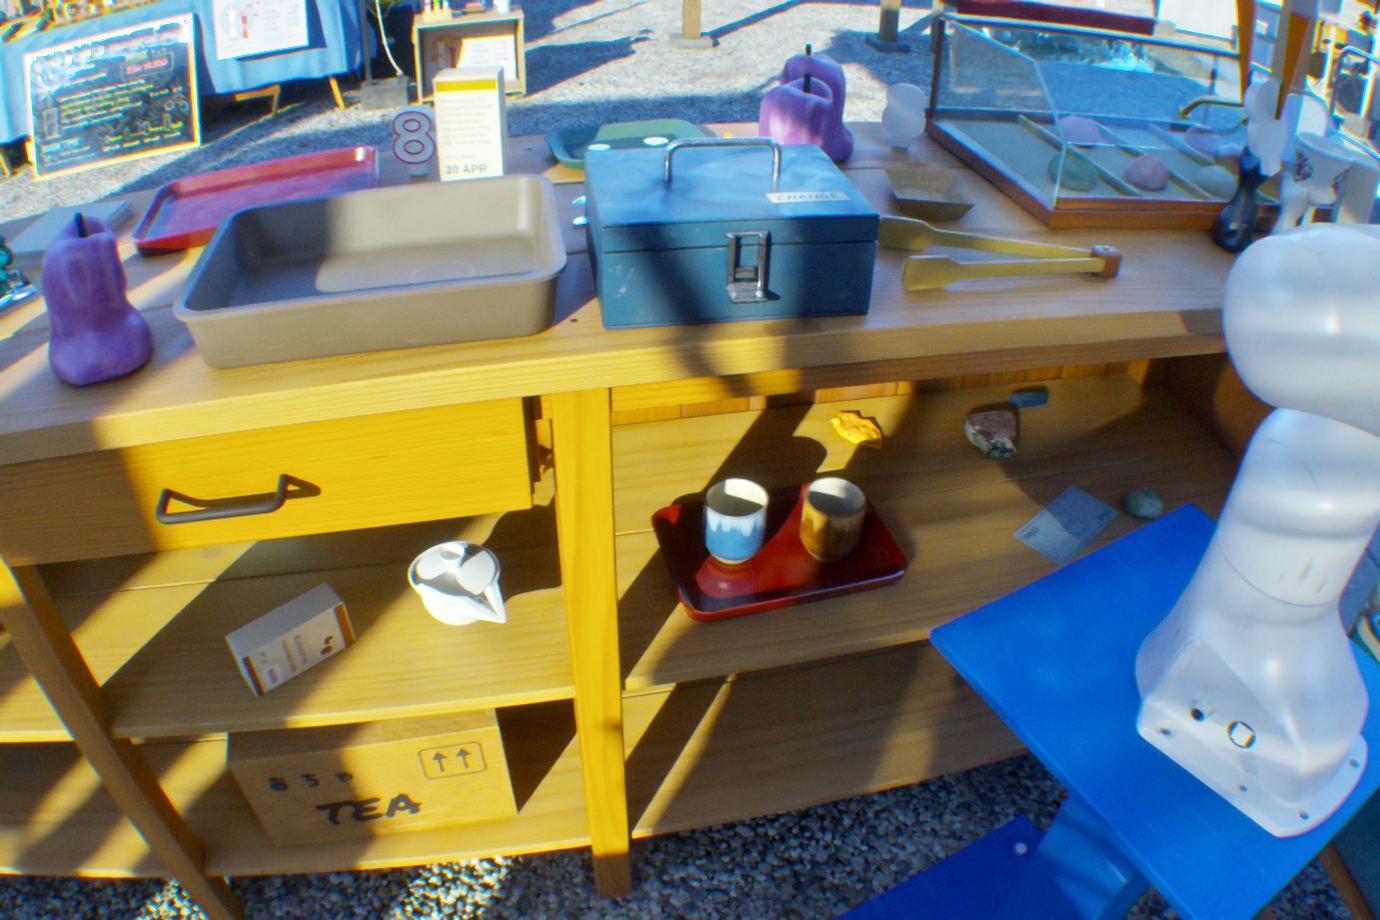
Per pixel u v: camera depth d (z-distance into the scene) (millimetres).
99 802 1091
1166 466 1252
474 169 901
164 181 3468
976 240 819
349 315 649
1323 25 6343
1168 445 1292
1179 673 616
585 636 889
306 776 1007
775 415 1329
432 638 990
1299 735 540
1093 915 782
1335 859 886
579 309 732
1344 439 508
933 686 1326
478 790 1096
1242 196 861
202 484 683
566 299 745
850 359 729
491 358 674
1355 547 510
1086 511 1170
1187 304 781
